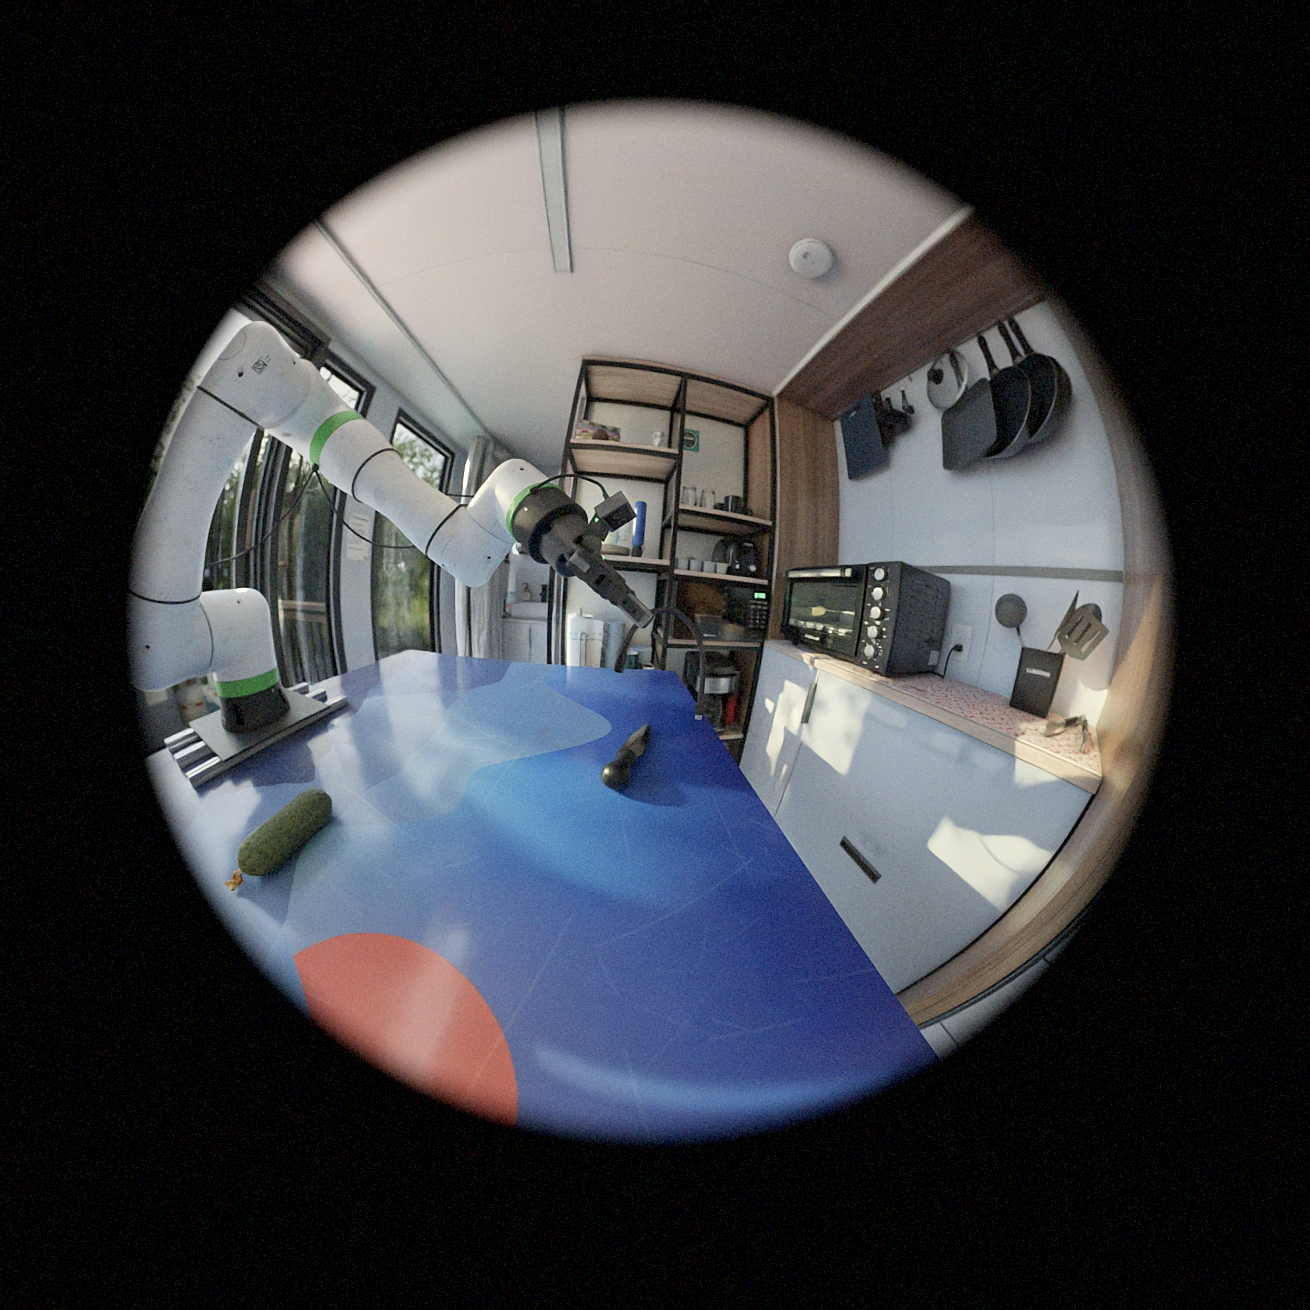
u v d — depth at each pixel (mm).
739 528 1159
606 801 316
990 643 405
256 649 163
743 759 1146
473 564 352
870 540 883
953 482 481
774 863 214
